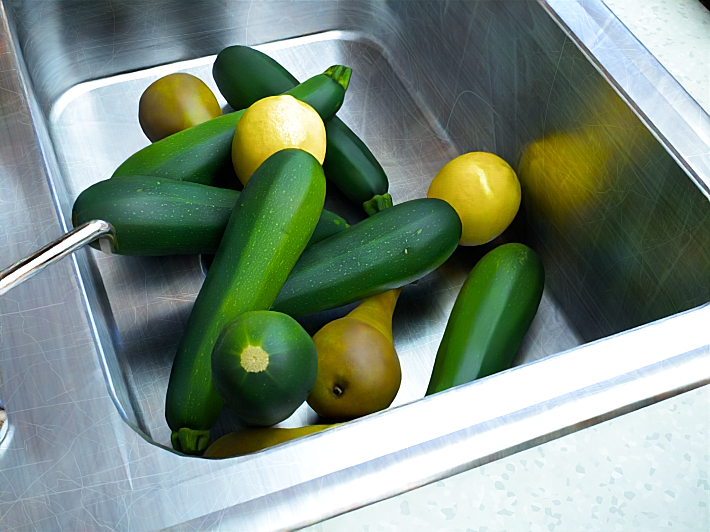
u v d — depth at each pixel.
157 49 0.820
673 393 0.438
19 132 0.526
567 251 0.664
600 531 0.395
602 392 0.434
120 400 0.456
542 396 0.433
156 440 0.605
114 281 0.683
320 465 0.406
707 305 0.472
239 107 0.772
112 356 0.557
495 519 0.396
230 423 0.615
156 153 0.670
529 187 0.692
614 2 0.635
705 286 0.534
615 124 0.584
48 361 0.432
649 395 0.435
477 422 0.423
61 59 0.786
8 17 0.646
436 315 0.678
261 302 0.591
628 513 0.401
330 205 0.740
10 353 0.434
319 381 0.567
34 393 0.421
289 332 0.443
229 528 0.384
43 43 0.764
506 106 0.697
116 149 0.768
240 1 0.819
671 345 0.454
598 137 0.603
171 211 0.612
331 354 0.566
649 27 0.619
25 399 0.419
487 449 0.413
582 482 0.409
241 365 0.432
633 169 0.578
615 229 0.607
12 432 0.408
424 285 0.694
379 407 0.574
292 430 0.555
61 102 0.799
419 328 0.670
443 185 0.682
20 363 0.431
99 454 0.404
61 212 0.494
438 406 0.427
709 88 0.582
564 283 0.676
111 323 0.658
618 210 0.600
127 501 0.391
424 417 0.423
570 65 0.614
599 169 0.609
